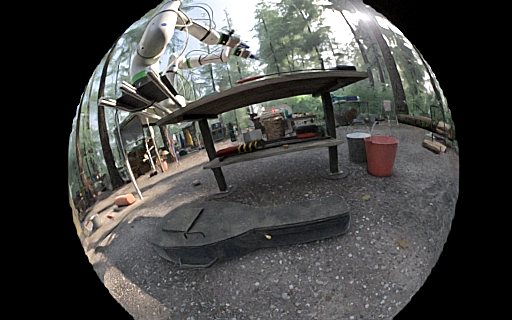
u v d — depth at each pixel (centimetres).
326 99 87.5
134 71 27.5
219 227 57.3
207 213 70.0
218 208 73.0
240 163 205.7
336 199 57.1
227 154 106.3
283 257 50.1
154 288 34.9
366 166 105.0
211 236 52.3
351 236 49.2
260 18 1323.4
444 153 61.4
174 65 80.8
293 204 62.5
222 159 91.8
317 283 35.4
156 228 61.6
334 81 63.6
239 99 84.7
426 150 90.2
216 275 45.9
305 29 1209.6
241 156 93.0
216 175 117.2
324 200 59.1
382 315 10.9
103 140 266.7
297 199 88.4
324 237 52.5
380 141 90.8
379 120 74.2
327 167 121.4
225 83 2074.4
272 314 27.9
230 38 68.1
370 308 17.5
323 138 86.7
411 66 458.8
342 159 133.6
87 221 89.2
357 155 112.5
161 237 53.8
